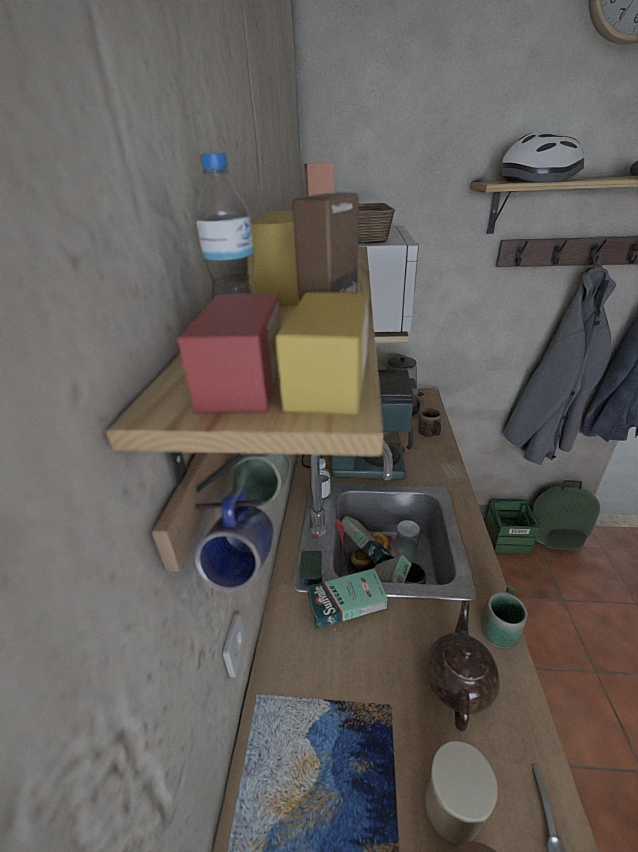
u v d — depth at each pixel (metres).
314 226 0.435
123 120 0.386
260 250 0.615
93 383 0.345
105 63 0.358
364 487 1.357
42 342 0.288
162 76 0.460
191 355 0.344
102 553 0.363
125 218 0.391
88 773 0.348
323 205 0.420
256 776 0.722
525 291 1.707
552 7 1.260
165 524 0.444
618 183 1.300
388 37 1.326
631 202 1.511
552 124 1.410
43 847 0.298
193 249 0.550
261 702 0.822
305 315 0.376
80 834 0.338
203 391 0.363
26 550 0.277
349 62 1.366
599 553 2.194
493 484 2.259
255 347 0.339
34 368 0.281
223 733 0.703
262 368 0.350
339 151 1.500
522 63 1.333
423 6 1.281
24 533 0.275
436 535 1.294
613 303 1.705
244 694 0.842
